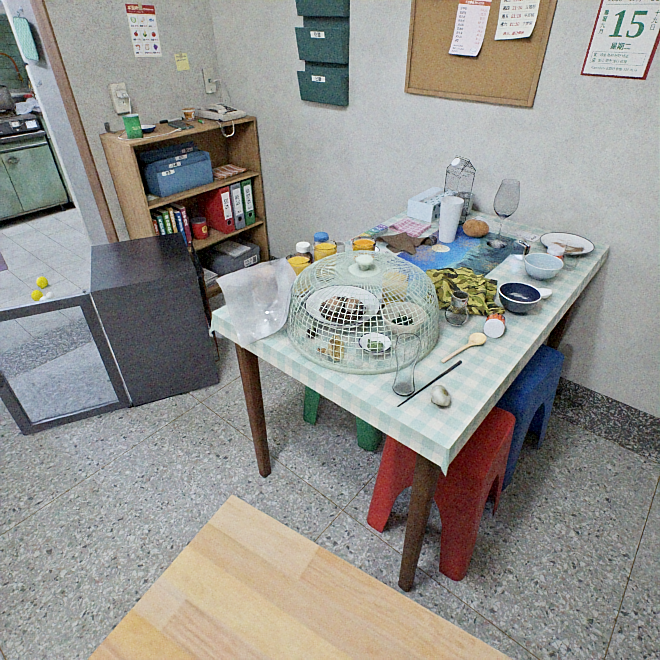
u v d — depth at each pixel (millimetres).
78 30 1961
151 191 2346
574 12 1403
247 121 2449
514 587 1384
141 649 458
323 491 1661
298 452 1806
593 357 1874
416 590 1379
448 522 1299
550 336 1851
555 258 1421
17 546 1498
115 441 1856
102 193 2300
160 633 470
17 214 3656
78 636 1283
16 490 1671
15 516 1586
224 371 2207
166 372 1973
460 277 1390
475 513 1238
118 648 459
